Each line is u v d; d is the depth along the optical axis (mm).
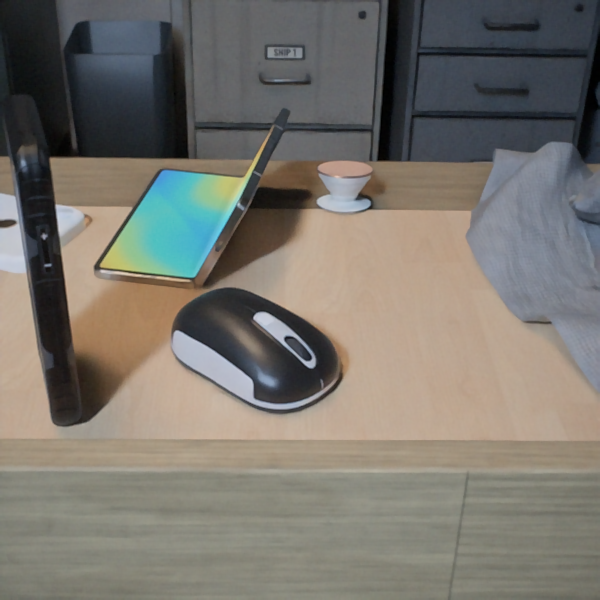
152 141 2692
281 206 707
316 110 2391
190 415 500
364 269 628
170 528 375
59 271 437
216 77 2342
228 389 509
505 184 656
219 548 381
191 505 369
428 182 747
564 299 598
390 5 2658
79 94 2606
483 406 511
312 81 2352
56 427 489
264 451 368
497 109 2316
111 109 2634
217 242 582
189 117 2415
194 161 769
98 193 718
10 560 382
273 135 648
